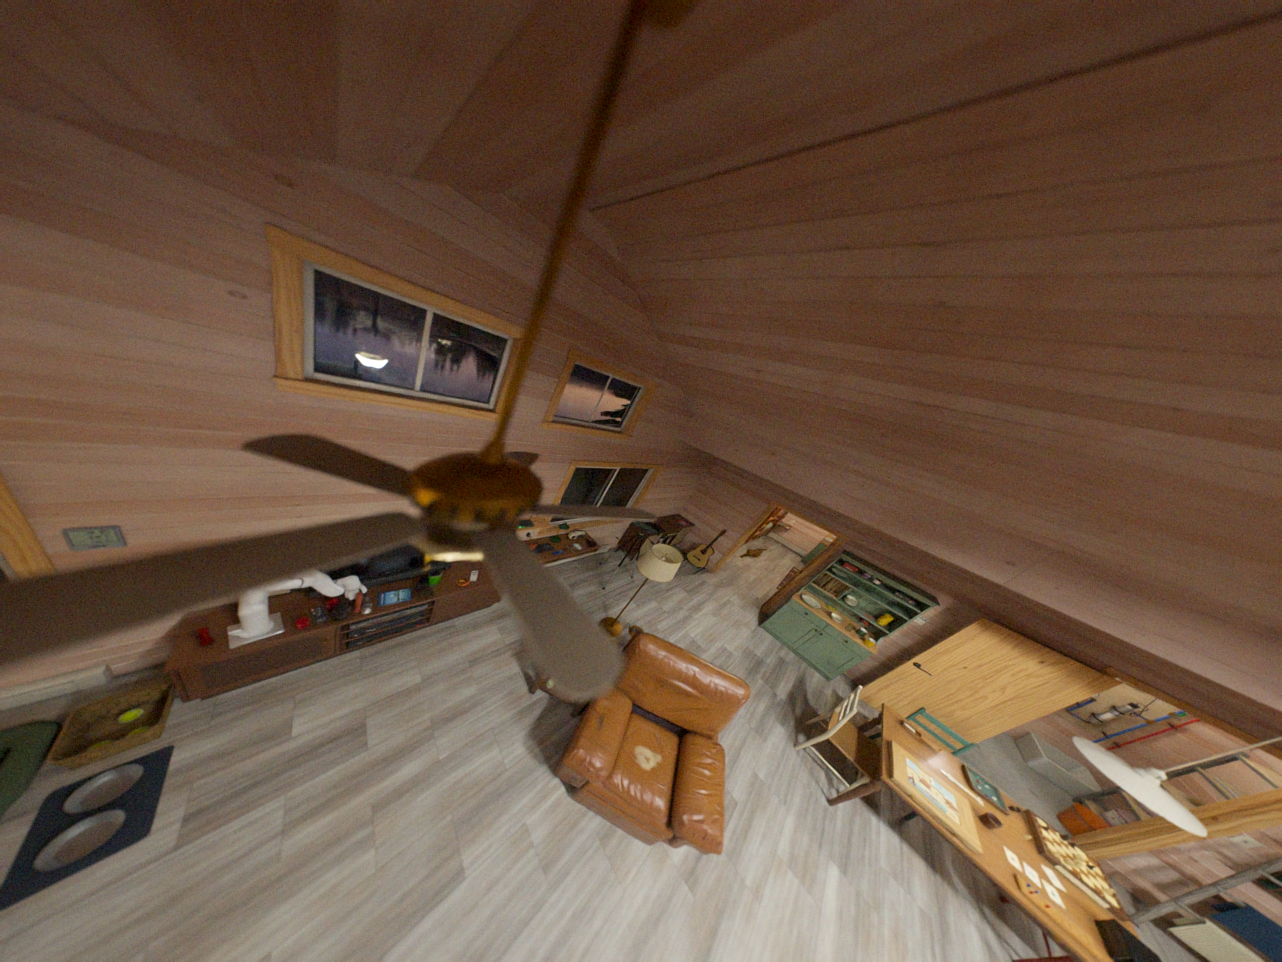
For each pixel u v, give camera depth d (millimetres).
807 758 2486
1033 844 1862
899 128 710
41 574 301
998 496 1662
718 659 3186
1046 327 910
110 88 639
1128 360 864
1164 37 467
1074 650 2525
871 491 2356
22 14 463
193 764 1451
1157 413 930
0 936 999
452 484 549
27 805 1223
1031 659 2571
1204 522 1128
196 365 1128
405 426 1706
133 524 1302
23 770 1241
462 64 551
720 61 533
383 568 2116
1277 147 517
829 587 3526
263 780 1475
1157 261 690
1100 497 1296
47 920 1043
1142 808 2646
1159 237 661
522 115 712
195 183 908
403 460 1823
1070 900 1639
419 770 1683
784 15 442
